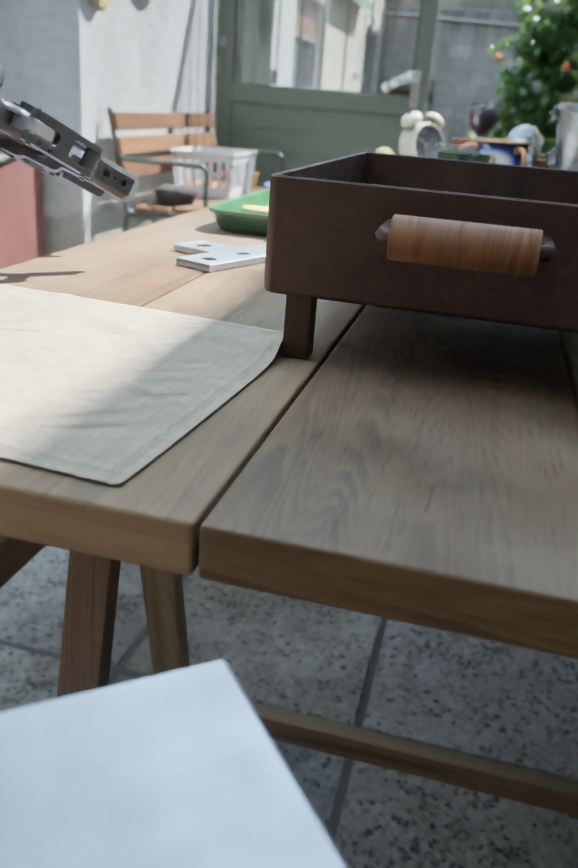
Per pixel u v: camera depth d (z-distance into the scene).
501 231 0.368
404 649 1.411
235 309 0.580
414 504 0.315
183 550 0.293
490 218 0.411
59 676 0.696
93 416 0.368
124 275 0.657
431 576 0.270
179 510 0.296
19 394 0.387
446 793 1.120
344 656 1.380
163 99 3.851
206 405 0.392
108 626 0.685
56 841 0.169
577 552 0.289
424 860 1.018
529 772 0.889
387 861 1.013
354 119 4.322
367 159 0.717
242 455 0.346
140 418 0.370
